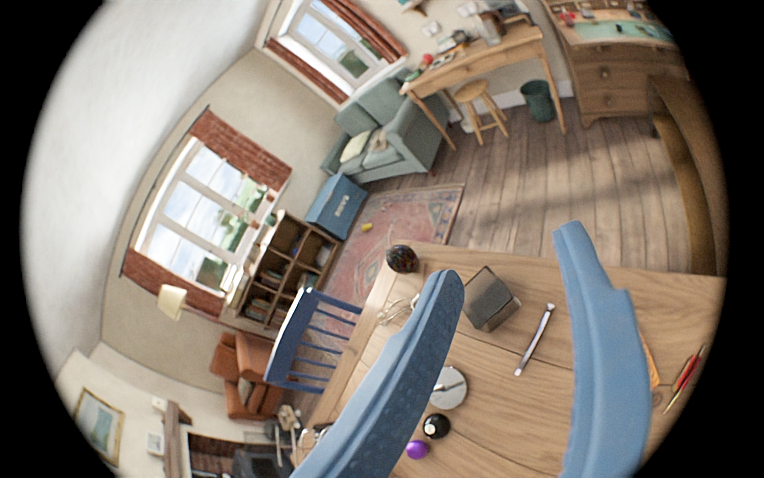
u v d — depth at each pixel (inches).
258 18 50.94
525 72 44.60
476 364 12.12
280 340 23.70
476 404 10.38
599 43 10.49
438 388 10.64
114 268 42.38
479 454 7.78
